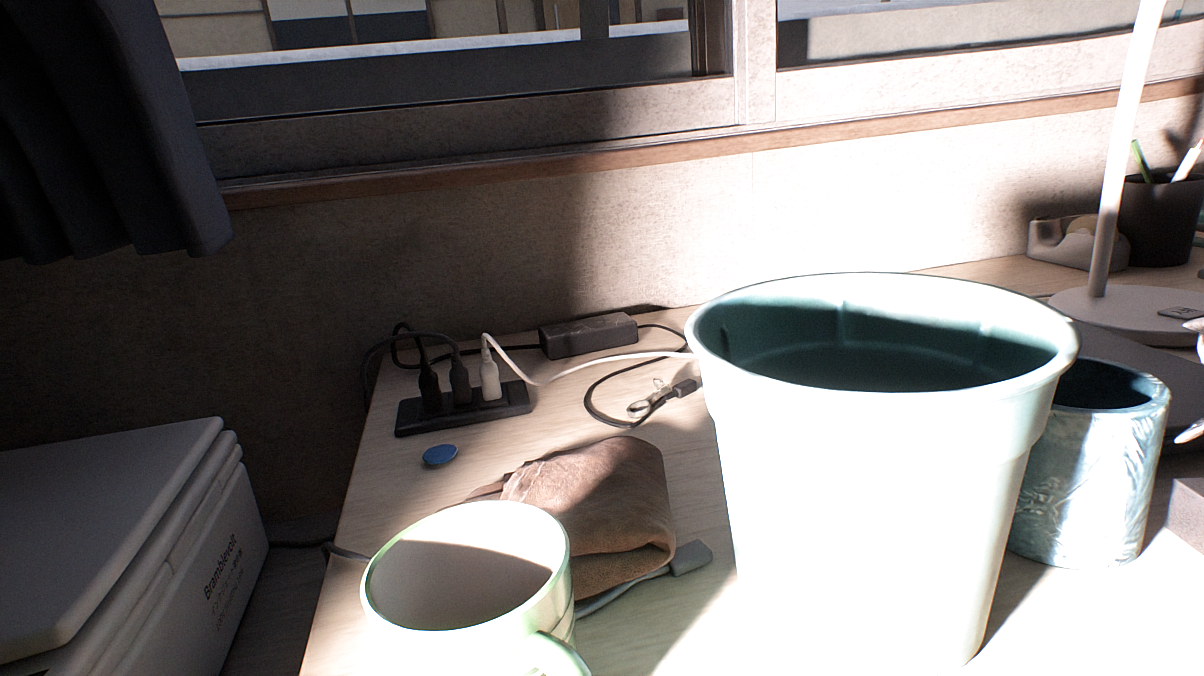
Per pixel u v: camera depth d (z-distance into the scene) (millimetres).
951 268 922
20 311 727
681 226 852
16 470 538
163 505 477
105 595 400
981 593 307
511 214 802
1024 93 928
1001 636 342
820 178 872
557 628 266
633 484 435
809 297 393
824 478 279
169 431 578
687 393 624
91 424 776
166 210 638
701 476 498
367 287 794
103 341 752
